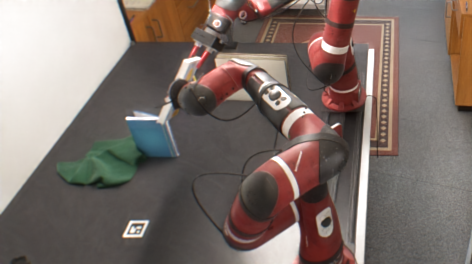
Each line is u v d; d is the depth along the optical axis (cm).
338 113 229.4
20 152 190.6
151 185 193.1
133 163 199.3
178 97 134.3
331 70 193.9
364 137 217.4
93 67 237.2
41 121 202.0
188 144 211.3
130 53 264.6
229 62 136.1
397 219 274.2
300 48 271.8
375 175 299.5
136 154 200.1
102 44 244.5
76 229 176.4
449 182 296.3
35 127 198.6
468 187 293.6
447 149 318.4
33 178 194.7
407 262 253.2
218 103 133.2
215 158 205.2
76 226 177.4
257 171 105.8
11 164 186.1
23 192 189.1
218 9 174.9
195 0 378.2
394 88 366.9
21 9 190.5
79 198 187.4
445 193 289.6
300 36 421.4
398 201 284.2
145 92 238.6
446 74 383.3
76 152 206.2
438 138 326.3
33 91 197.3
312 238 145.9
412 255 256.5
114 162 201.8
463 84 332.4
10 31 185.1
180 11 353.8
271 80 129.5
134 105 230.8
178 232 176.3
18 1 189.0
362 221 182.1
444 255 256.9
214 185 193.8
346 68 219.6
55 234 174.6
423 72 384.7
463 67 324.3
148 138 199.2
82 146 209.1
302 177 106.8
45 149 204.5
